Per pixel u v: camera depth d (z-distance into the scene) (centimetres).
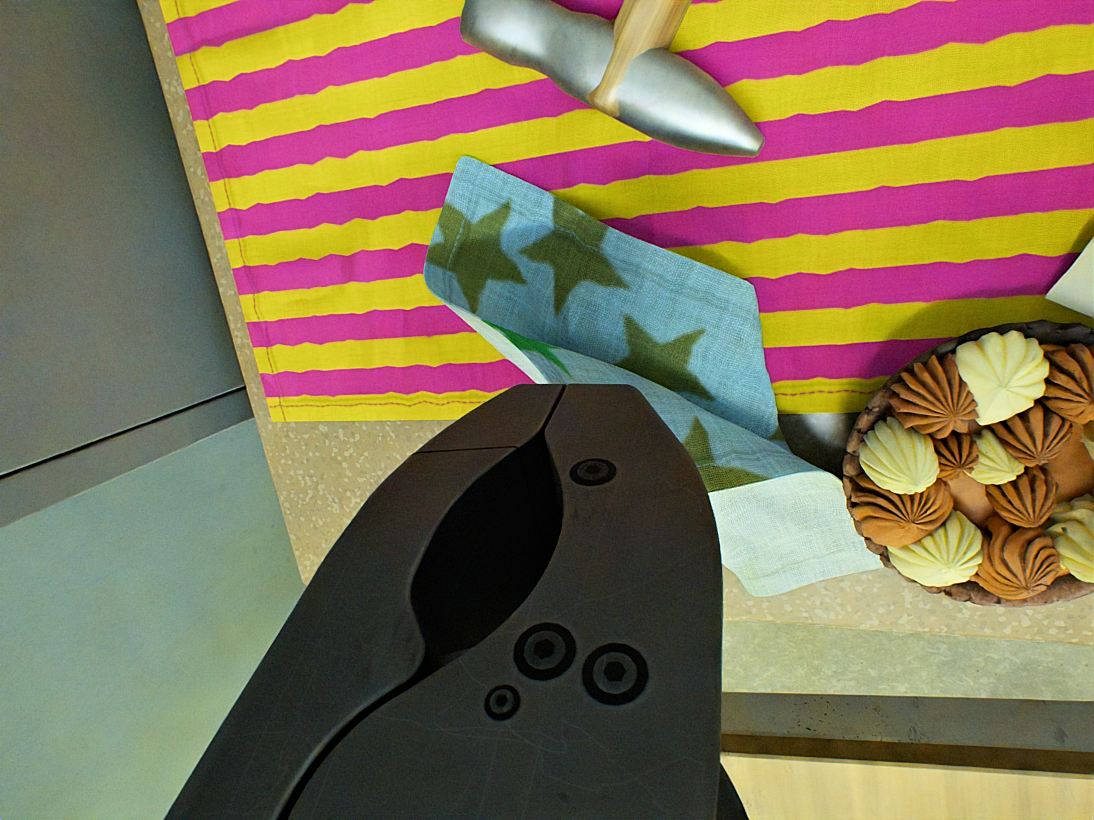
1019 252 19.0
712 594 8.3
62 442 24.5
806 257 20.9
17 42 23.3
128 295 27.2
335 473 30.5
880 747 31.3
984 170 18.6
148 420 28.1
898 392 18.9
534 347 18.2
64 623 94.3
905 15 17.9
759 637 124.1
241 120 25.6
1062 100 17.5
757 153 18.6
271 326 28.6
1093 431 17.7
